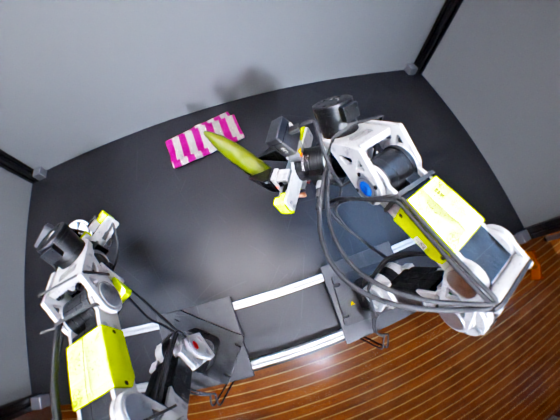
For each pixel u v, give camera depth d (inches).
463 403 38.11
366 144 10.50
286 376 42.89
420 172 10.12
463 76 27.09
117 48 19.19
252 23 22.07
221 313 21.20
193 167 28.11
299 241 24.69
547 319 43.03
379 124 11.31
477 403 37.72
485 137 27.20
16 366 17.65
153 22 18.39
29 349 19.76
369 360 43.47
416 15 24.93
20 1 11.67
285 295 22.75
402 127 10.20
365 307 19.71
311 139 16.78
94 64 19.53
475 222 8.19
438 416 37.63
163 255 24.27
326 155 11.53
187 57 23.43
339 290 21.49
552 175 19.31
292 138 12.73
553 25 14.23
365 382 41.77
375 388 41.15
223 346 19.76
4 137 20.98
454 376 40.63
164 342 15.09
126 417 6.25
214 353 18.72
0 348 16.75
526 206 23.52
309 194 26.58
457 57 26.70
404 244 23.62
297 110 31.09
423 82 33.89
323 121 11.70
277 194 26.63
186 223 25.56
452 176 27.30
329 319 21.79
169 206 26.32
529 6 15.42
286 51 26.83
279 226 25.31
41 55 16.05
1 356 16.52
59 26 14.79
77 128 25.49
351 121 11.42
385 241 24.47
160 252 24.39
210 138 16.11
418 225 8.32
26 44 14.54
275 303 22.48
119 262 23.95
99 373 7.38
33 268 23.44
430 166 27.84
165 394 9.89
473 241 7.91
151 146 29.51
